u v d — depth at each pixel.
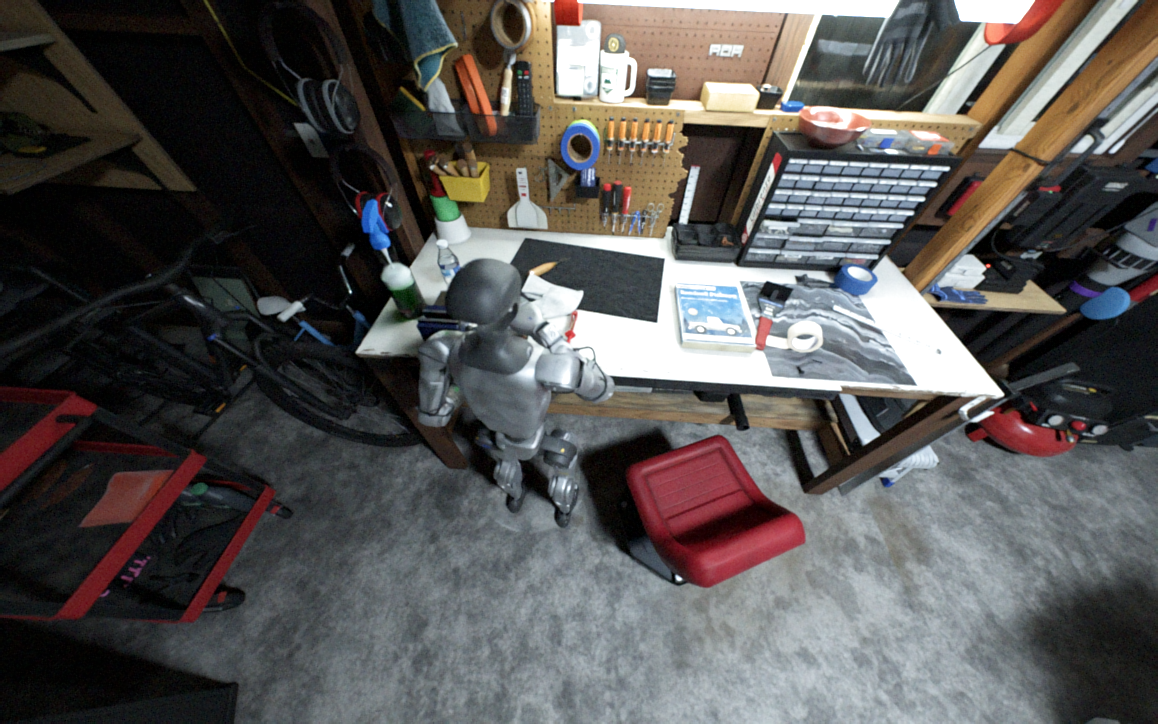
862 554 1.501
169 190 1.481
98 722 0.837
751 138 1.215
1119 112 1.137
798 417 1.587
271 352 1.234
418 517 1.546
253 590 1.361
